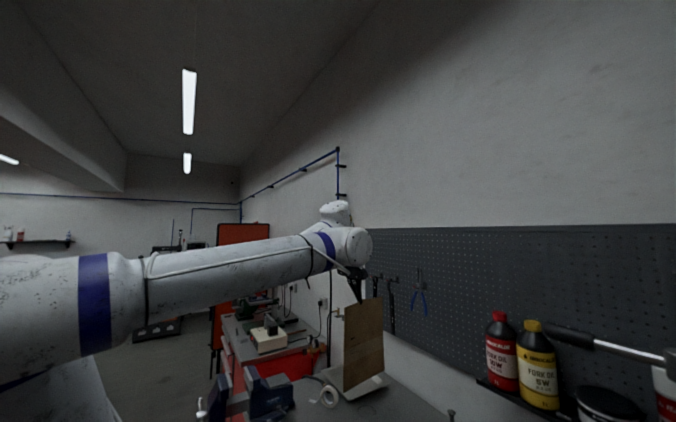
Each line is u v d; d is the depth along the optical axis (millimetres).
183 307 376
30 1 1589
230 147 4376
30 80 1779
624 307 629
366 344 949
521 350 727
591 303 680
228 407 966
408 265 1270
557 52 797
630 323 619
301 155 2590
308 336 1755
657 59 623
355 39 1832
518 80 888
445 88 1146
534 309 789
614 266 648
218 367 2963
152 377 2890
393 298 1253
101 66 2216
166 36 1879
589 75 729
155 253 384
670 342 567
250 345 1795
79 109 2570
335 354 1803
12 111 1624
